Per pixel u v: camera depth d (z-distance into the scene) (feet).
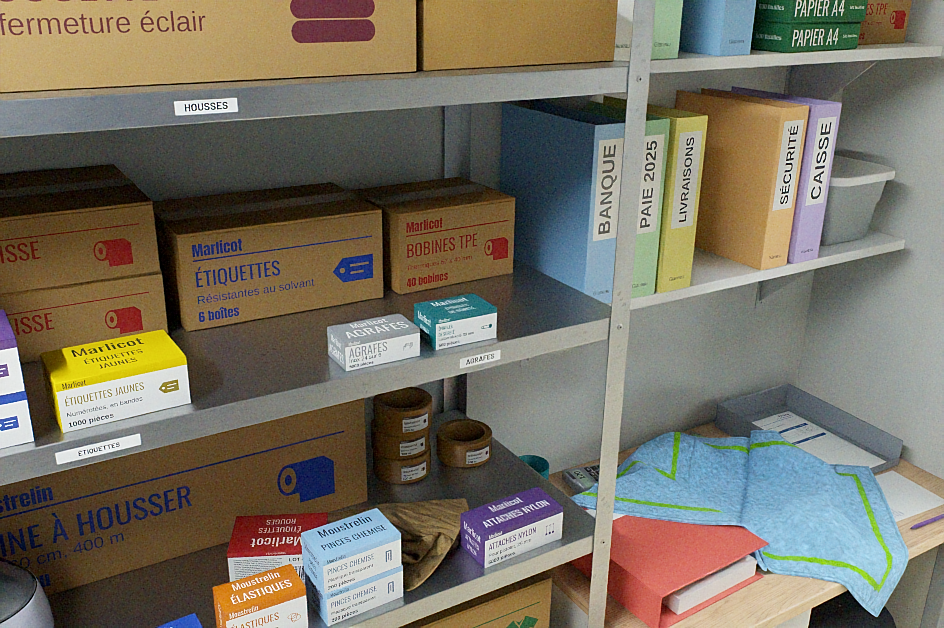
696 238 6.372
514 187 5.634
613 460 4.700
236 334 4.101
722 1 5.066
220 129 4.774
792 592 5.571
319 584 4.091
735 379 7.714
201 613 4.193
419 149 5.430
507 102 5.650
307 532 4.189
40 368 3.731
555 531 4.742
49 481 4.120
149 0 3.004
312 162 5.101
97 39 2.961
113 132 4.503
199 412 3.408
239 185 4.923
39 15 2.854
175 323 4.213
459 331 3.998
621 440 7.200
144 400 3.355
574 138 5.020
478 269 4.835
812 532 5.930
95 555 4.349
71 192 3.937
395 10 3.459
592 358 6.743
